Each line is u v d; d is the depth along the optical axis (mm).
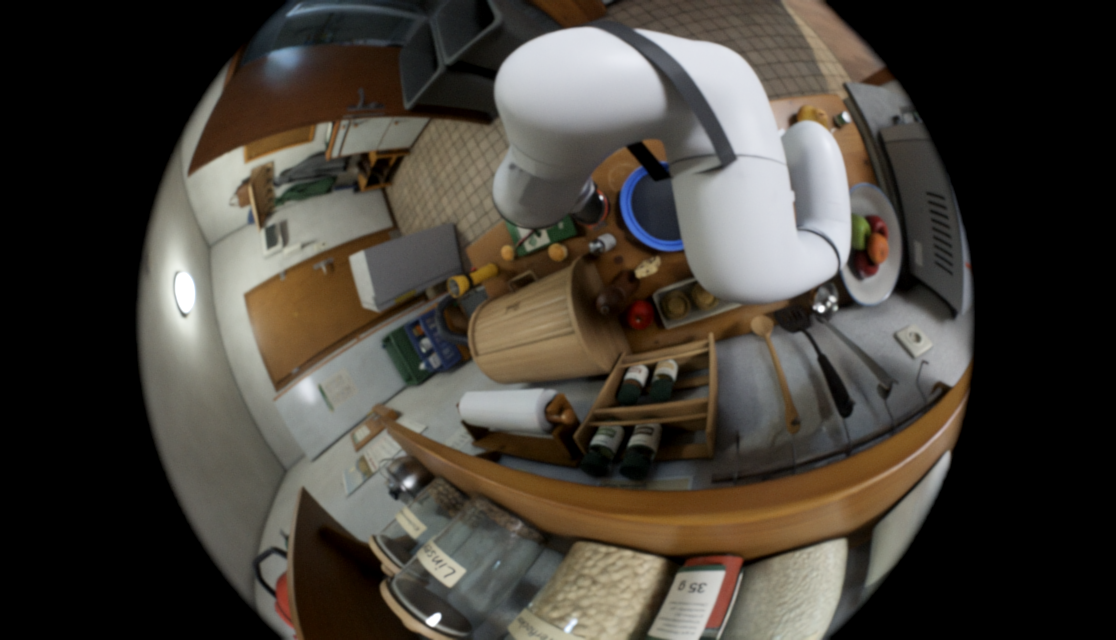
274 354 1060
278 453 826
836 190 90
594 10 511
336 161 1221
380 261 1384
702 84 54
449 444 623
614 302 430
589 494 111
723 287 113
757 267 92
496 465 166
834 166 79
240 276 758
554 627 54
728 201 86
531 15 685
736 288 107
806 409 203
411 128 1453
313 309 1477
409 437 276
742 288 104
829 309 268
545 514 131
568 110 73
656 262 453
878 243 114
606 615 58
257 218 787
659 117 74
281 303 1181
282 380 1093
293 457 949
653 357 499
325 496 460
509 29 351
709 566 62
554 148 98
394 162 1973
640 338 602
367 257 1286
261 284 990
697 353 417
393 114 730
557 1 416
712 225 99
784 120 195
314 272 1508
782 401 252
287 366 1160
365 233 2032
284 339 1176
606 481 320
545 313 524
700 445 285
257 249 924
